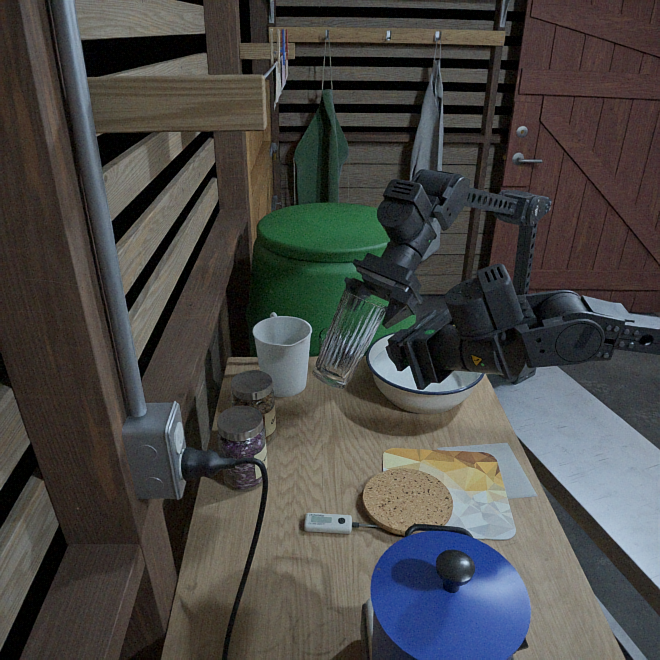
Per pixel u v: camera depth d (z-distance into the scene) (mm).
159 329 3167
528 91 2750
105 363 521
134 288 3656
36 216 430
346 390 1198
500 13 2710
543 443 1286
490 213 3326
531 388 1484
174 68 1154
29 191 420
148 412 590
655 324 601
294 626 721
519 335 589
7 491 2047
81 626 531
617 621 1614
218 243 1481
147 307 963
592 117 2831
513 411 1394
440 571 489
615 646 691
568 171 2973
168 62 1107
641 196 3037
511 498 923
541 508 903
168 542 741
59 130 422
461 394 1082
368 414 1124
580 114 2825
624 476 1188
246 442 916
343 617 733
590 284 3282
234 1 1466
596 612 735
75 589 567
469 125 3066
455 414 1126
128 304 3447
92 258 491
